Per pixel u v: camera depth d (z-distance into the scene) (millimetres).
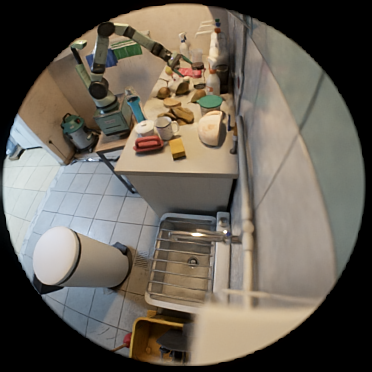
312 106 140
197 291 999
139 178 825
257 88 363
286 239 194
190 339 718
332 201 113
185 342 671
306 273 138
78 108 2237
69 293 1285
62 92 2002
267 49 262
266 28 240
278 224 225
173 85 1181
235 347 59
